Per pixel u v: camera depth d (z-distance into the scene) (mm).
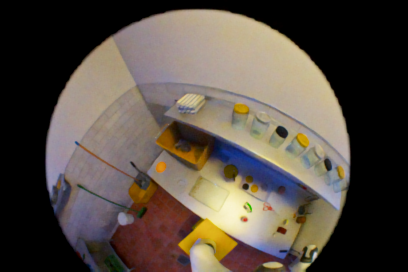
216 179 912
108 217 1325
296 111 324
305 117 305
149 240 1465
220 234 681
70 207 628
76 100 431
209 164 984
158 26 239
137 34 296
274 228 626
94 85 516
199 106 579
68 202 601
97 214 1091
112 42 342
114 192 1329
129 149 1311
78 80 339
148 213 1707
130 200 1730
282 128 357
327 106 174
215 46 295
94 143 816
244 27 153
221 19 153
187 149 1072
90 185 909
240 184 857
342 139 174
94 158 877
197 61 417
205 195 865
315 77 141
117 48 435
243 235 663
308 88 201
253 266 1013
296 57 141
